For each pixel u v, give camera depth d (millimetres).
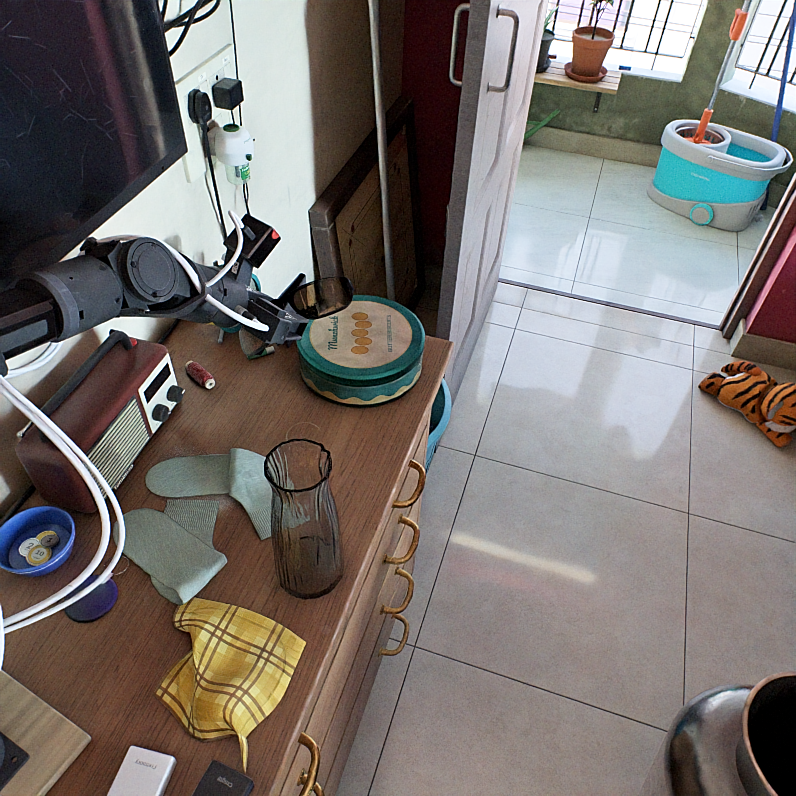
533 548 1772
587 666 1563
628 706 1506
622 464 1978
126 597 783
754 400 2068
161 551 821
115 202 807
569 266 2652
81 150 733
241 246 640
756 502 1904
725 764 932
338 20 1486
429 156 2171
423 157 2180
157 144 855
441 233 2353
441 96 2029
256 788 655
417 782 1385
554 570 1730
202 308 668
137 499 876
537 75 2942
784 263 2057
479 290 2007
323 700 924
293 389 1023
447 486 1898
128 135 799
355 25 1585
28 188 677
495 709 1489
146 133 829
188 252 1135
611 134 3202
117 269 583
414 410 1003
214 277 643
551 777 1402
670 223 2897
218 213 1197
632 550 1780
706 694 1027
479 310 2144
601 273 2628
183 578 787
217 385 1022
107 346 857
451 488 1893
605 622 1639
